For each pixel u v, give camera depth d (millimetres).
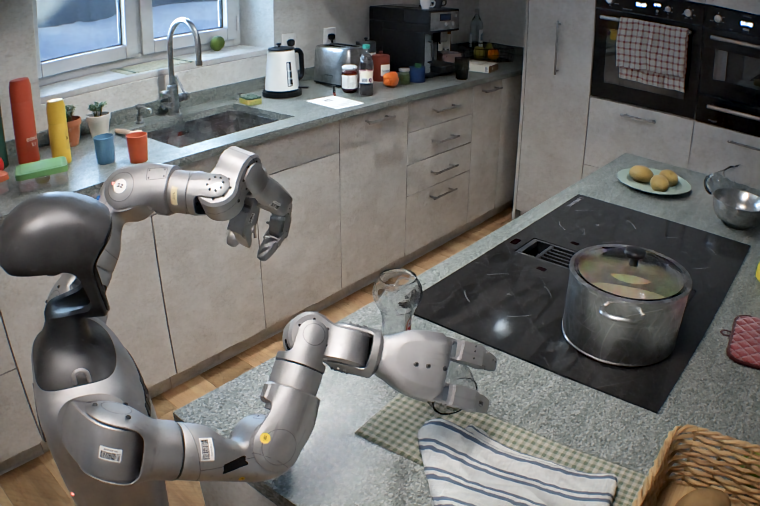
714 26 2721
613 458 838
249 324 2584
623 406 943
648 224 1587
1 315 1740
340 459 856
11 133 2160
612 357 1029
